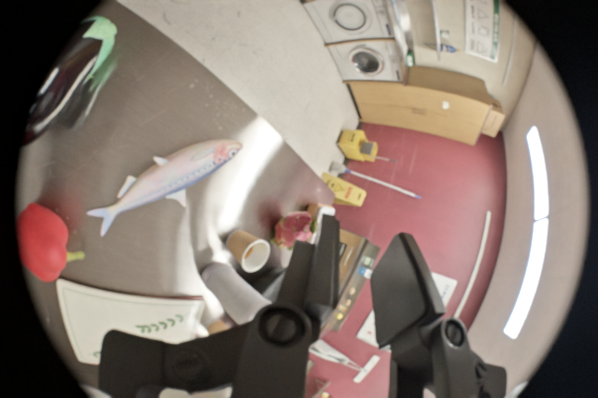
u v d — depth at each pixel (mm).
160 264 200
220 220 280
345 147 2295
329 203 607
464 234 1560
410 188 2102
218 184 258
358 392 1419
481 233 1423
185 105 172
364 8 836
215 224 273
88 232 98
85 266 91
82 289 77
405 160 2233
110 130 101
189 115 182
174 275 223
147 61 100
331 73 1785
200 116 196
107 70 62
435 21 690
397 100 1885
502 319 622
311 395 1662
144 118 134
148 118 138
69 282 59
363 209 2354
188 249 239
